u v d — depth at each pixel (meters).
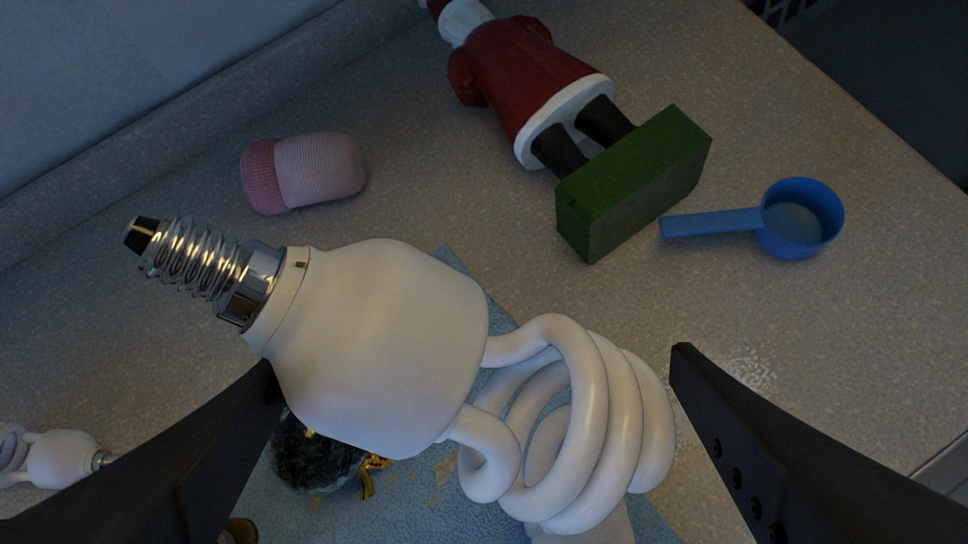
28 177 0.551
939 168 0.875
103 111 0.543
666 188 0.484
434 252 0.537
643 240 0.520
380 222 0.554
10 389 0.534
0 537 0.080
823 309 0.483
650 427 0.149
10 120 0.504
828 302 0.484
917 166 0.518
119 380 0.526
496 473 0.142
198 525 0.098
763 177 0.529
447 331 0.123
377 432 0.123
